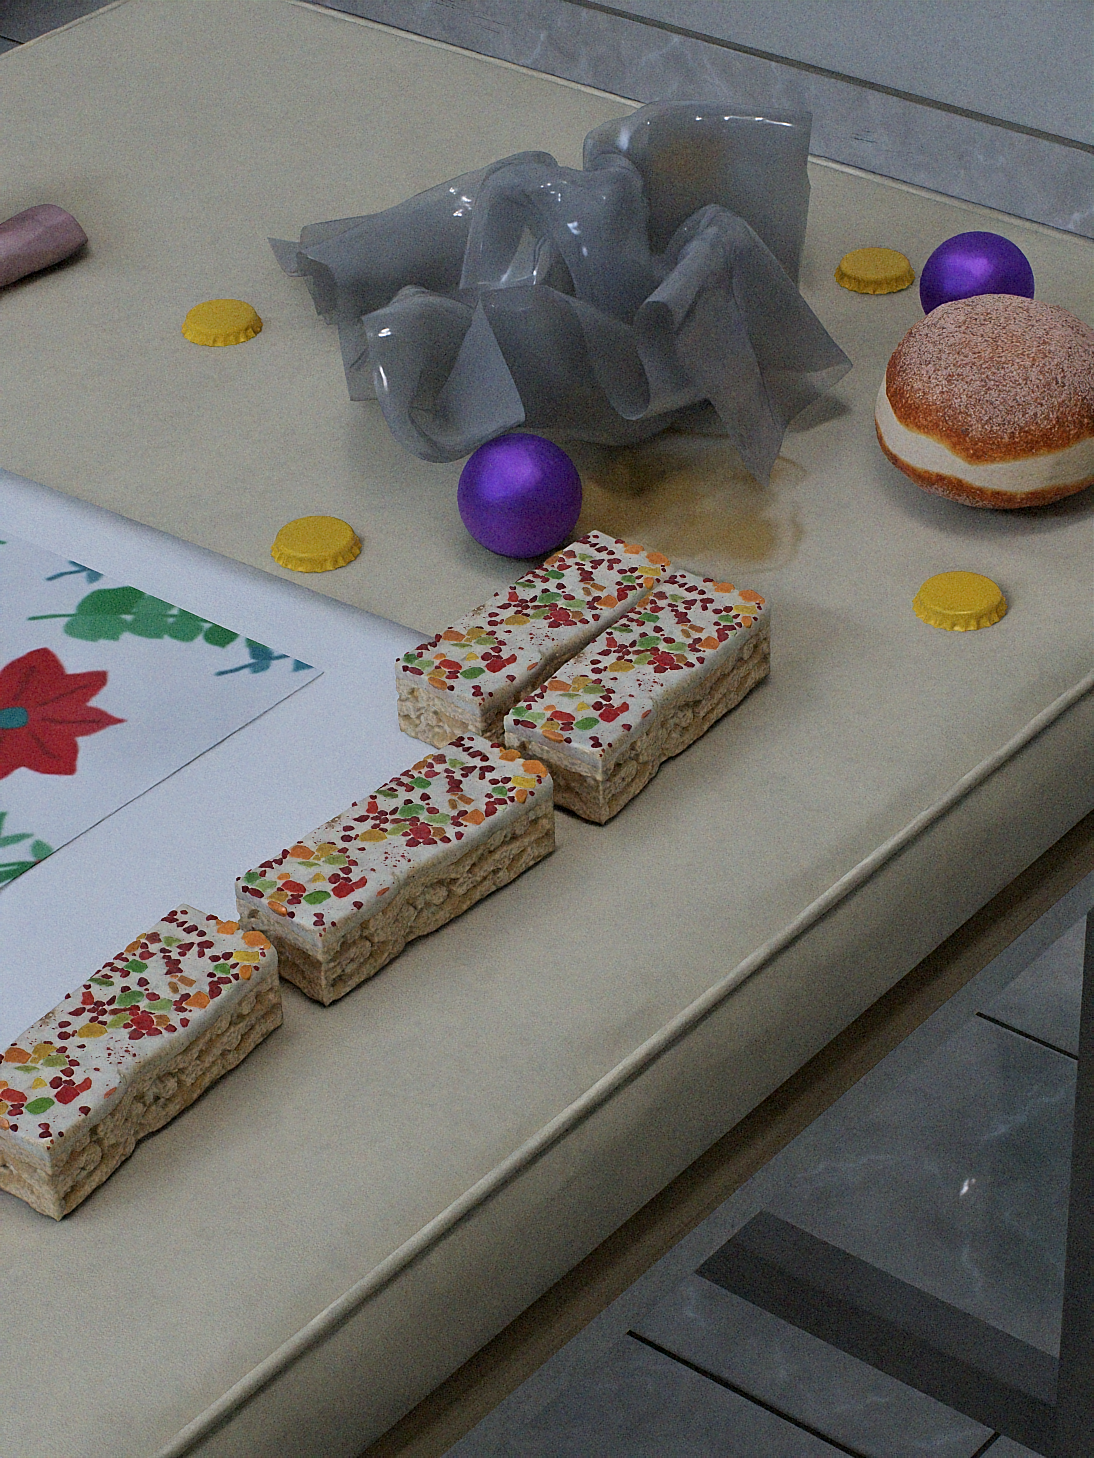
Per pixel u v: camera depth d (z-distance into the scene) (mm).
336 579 1217
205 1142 978
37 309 1389
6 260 1393
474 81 1552
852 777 1109
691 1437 1822
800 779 1109
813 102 3032
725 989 1036
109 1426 893
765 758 1119
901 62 2961
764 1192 1132
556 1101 995
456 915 1055
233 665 1170
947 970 1148
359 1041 1012
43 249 1402
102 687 1162
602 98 1537
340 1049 1009
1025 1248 1928
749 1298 1613
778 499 1249
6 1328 921
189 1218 953
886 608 1189
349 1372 936
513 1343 1014
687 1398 1845
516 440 1201
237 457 1288
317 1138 978
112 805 1107
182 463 1286
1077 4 2819
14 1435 890
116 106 1544
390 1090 993
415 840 1041
